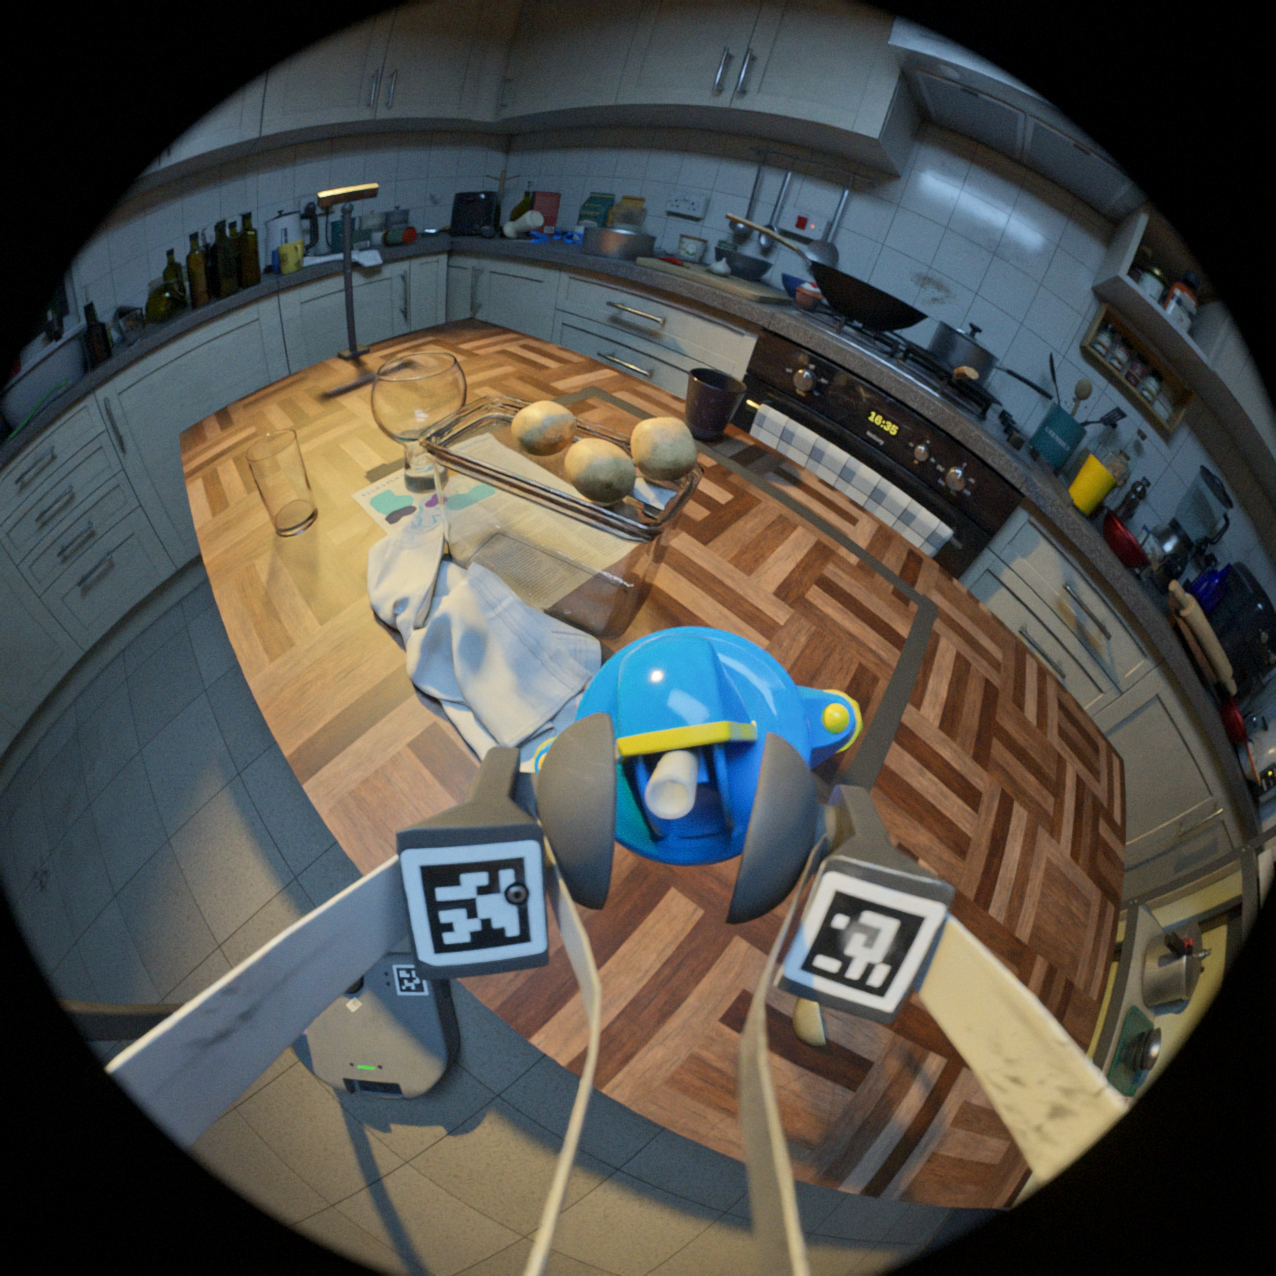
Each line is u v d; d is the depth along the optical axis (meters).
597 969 0.243
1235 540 0.375
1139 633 0.481
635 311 0.834
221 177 0.376
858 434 0.730
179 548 0.901
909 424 0.649
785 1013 0.236
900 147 0.469
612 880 0.283
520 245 0.879
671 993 0.240
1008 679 0.491
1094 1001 0.207
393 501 0.455
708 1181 0.459
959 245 0.635
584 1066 0.199
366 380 0.637
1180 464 0.473
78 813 0.504
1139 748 0.546
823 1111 0.182
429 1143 0.435
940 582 0.578
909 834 0.336
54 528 0.419
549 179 1.166
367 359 0.699
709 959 0.258
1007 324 0.695
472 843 0.050
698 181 0.931
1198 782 0.401
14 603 0.328
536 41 0.446
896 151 0.477
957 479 0.626
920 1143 0.146
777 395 0.790
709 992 0.243
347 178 0.774
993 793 0.376
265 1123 0.301
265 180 0.529
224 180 0.396
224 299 0.560
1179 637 0.462
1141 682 0.505
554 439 0.304
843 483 0.755
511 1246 0.262
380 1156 0.368
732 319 0.757
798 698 0.120
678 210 1.027
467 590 0.360
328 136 0.534
